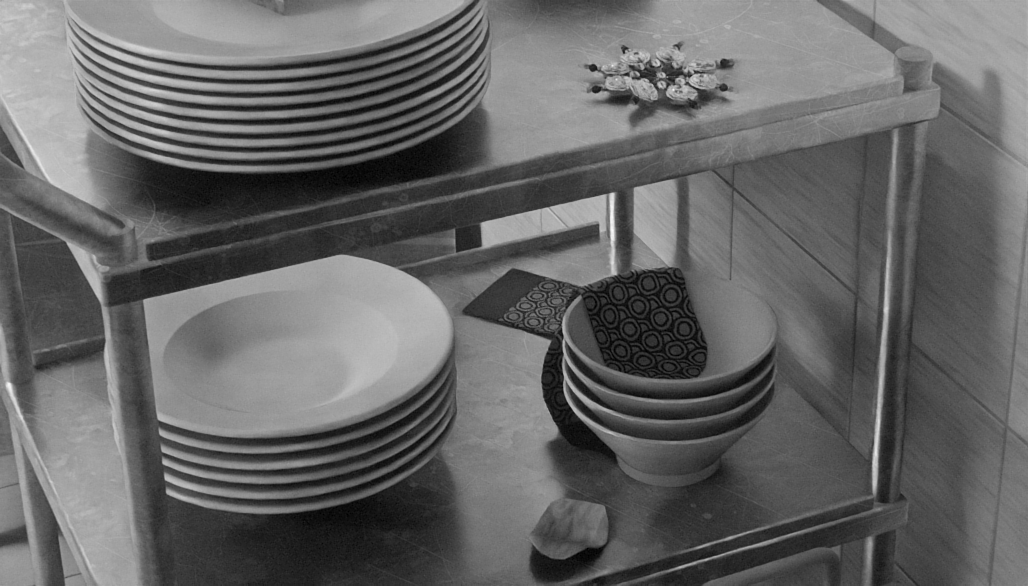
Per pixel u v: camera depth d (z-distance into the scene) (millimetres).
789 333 1891
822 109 1469
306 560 1617
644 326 1713
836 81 1510
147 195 1388
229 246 1334
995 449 1628
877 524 1664
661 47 1563
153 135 1391
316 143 1365
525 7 1627
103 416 1784
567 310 1679
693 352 1708
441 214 1384
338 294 1744
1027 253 1534
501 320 1895
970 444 1659
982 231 1580
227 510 1598
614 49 1561
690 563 1606
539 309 1908
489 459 1722
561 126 1459
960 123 1576
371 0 1441
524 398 1794
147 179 1407
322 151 1367
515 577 1595
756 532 1618
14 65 1559
